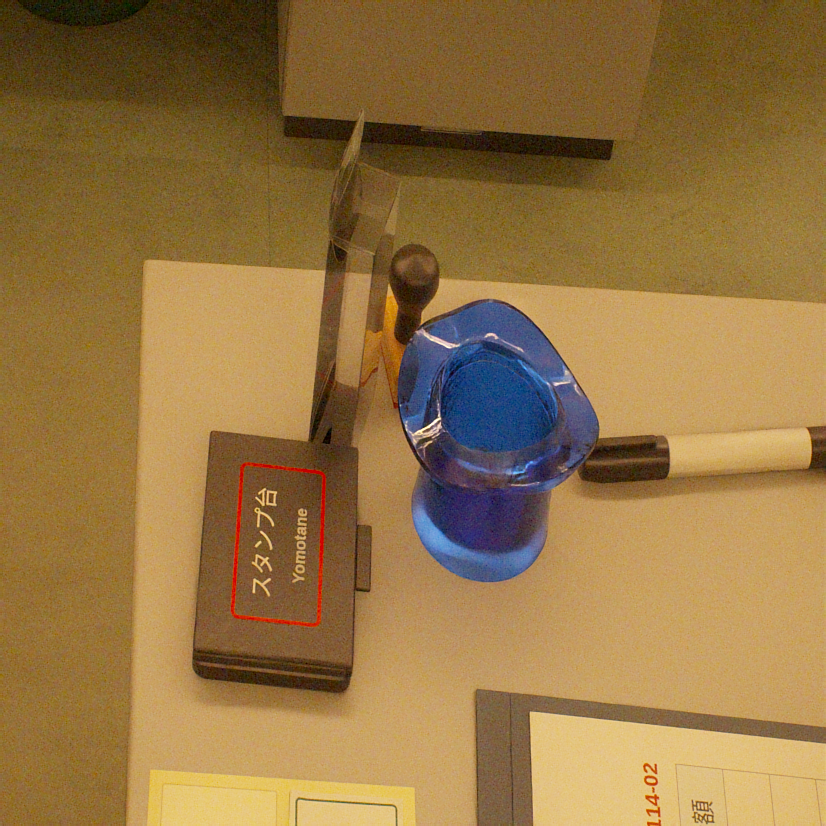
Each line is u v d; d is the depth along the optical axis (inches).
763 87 99.28
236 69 94.97
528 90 89.67
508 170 93.54
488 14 87.27
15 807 71.70
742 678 34.78
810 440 37.29
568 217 92.31
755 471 37.23
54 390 82.63
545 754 33.19
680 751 33.57
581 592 35.37
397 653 34.13
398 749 33.07
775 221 93.98
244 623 33.25
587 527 36.20
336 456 35.49
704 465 36.86
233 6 97.47
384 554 35.27
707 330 39.36
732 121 97.55
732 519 36.75
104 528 79.06
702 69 99.44
